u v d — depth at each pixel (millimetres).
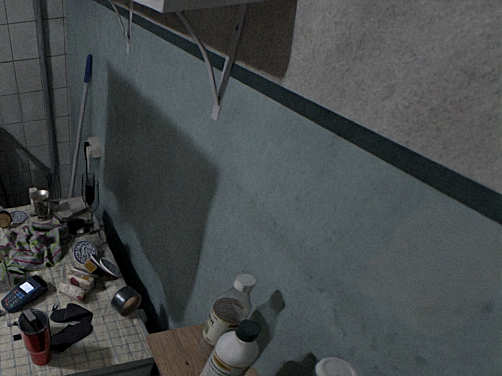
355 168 421
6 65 1842
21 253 1288
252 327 504
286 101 502
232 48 590
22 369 998
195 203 818
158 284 1166
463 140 317
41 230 1427
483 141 304
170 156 899
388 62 365
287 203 538
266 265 613
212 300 826
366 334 448
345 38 404
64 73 1925
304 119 479
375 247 415
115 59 1161
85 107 1698
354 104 408
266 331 648
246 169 617
